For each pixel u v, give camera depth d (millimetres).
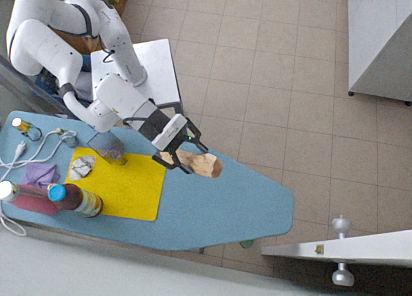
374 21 1641
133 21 2273
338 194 1779
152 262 1020
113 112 705
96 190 937
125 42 1026
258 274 1632
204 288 604
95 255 848
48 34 684
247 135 1924
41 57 683
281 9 2287
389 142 1888
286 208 910
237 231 888
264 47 2164
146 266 832
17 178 958
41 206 828
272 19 2254
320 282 1611
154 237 886
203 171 684
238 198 923
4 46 1547
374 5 1672
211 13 2285
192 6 2314
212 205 916
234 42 2185
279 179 1817
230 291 637
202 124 1958
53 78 1958
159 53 1311
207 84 2065
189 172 696
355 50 1888
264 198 921
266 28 2224
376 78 1733
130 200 924
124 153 979
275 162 1856
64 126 1021
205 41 2193
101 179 949
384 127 1926
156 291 455
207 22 2255
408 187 1783
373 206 1749
